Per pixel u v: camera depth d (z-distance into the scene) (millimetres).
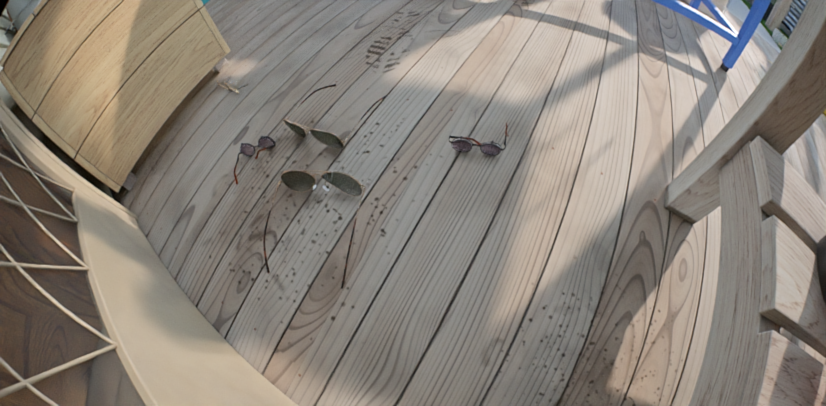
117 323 154
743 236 185
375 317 351
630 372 294
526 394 301
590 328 329
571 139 440
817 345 86
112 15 231
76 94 237
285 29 677
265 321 353
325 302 361
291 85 548
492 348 327
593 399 288
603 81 498
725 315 176
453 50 550
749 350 126
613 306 332
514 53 538
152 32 360
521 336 330
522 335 330
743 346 135
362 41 592
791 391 77
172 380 164
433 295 358
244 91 566
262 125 505
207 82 620
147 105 446
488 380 312
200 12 452
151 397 123
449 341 334
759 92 165
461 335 336
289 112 511
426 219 399
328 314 354
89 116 295
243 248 400
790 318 103
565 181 410
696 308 313
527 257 369
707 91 495
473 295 355
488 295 353
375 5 675
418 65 534
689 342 296
